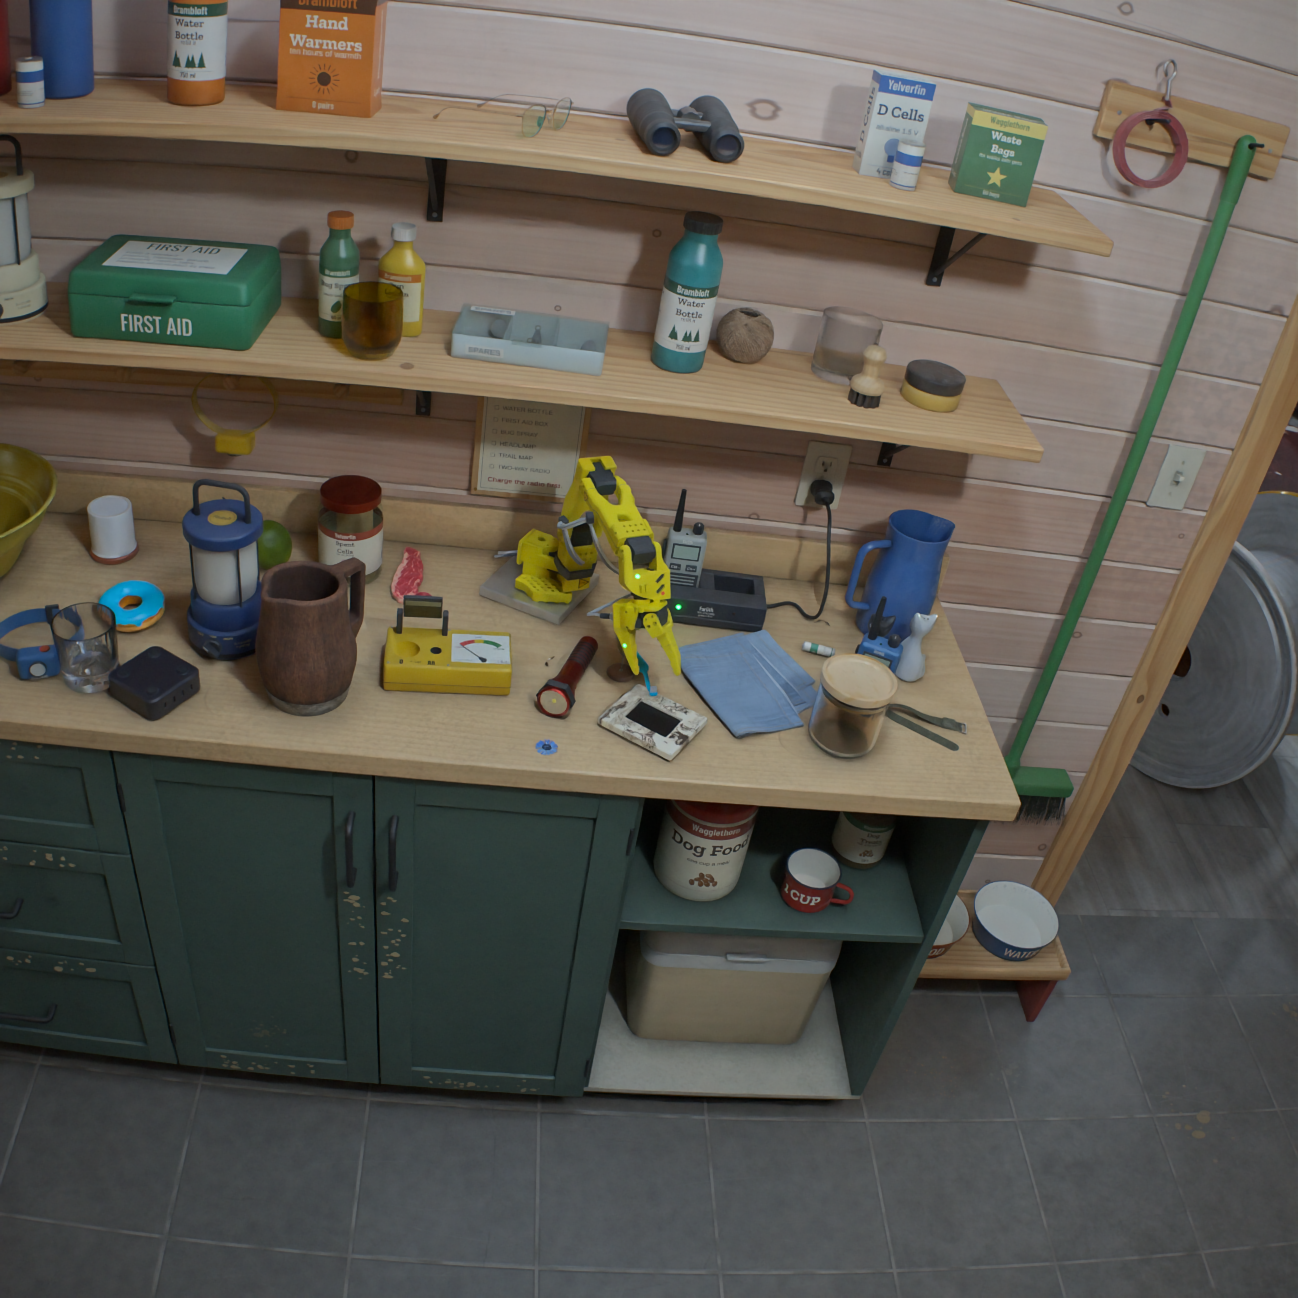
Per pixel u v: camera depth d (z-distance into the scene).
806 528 1.922
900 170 1.407
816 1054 2.141
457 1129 2.017
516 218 1.593
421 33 1.433
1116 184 1.590
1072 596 2.025
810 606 1.902
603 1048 2.088
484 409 1.754
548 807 1.574
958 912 2.333
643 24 1.444
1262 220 1.623
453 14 1.421
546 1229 1.890
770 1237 1.934
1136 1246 1.986
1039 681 2.078
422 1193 1.907
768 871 1.883
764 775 1.563
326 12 1.279
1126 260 1.660
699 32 1.453
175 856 1.614
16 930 1.698
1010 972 2.266
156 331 1.446
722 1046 2.128
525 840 1.619
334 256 1.466
